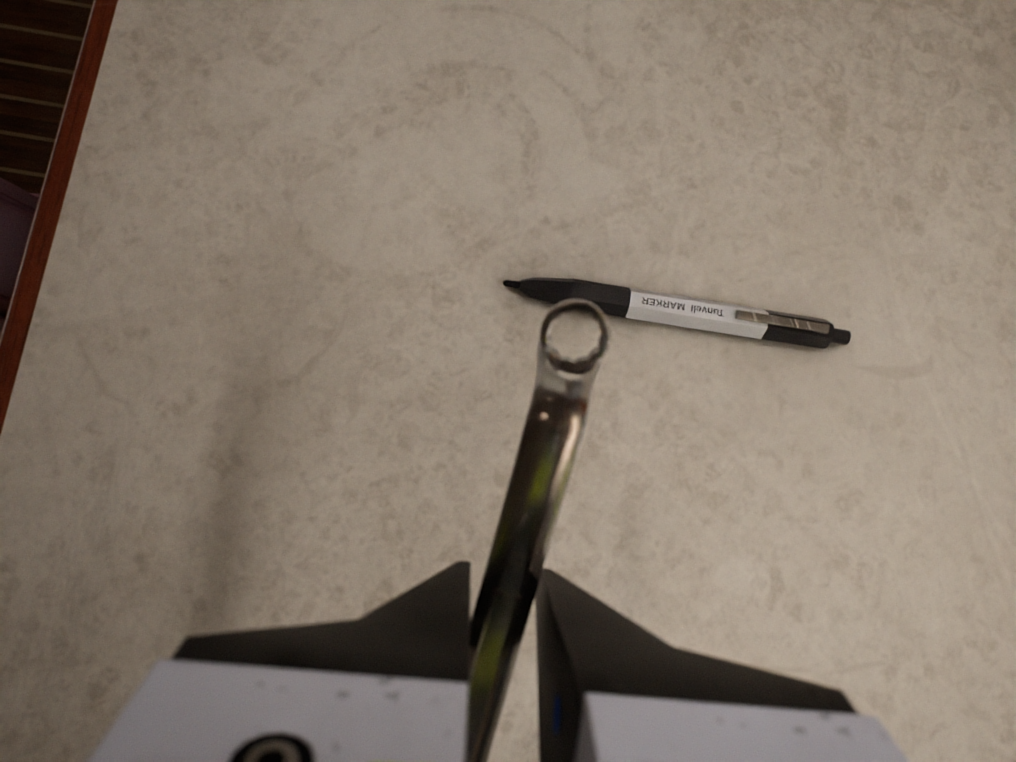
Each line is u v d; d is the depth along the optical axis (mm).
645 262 290
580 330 283
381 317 278
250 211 281
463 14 302
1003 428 289
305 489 265
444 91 296
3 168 1070
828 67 311
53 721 246
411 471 269
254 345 272
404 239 284
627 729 85
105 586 254
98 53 287
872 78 312
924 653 271
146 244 276
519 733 256
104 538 257
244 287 276
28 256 271
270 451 266
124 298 272
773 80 308
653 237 292
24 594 252
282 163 285
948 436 287
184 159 283
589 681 97
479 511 268
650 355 283
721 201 297
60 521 257
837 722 91
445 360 277
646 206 294
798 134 304
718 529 274
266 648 96
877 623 272
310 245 281
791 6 315
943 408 288
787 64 310
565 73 301
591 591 266
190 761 74
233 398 269
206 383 269
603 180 294
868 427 285
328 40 296
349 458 268
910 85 312
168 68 289
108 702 248
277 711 82
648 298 276
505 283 277
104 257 274
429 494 268
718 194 297
